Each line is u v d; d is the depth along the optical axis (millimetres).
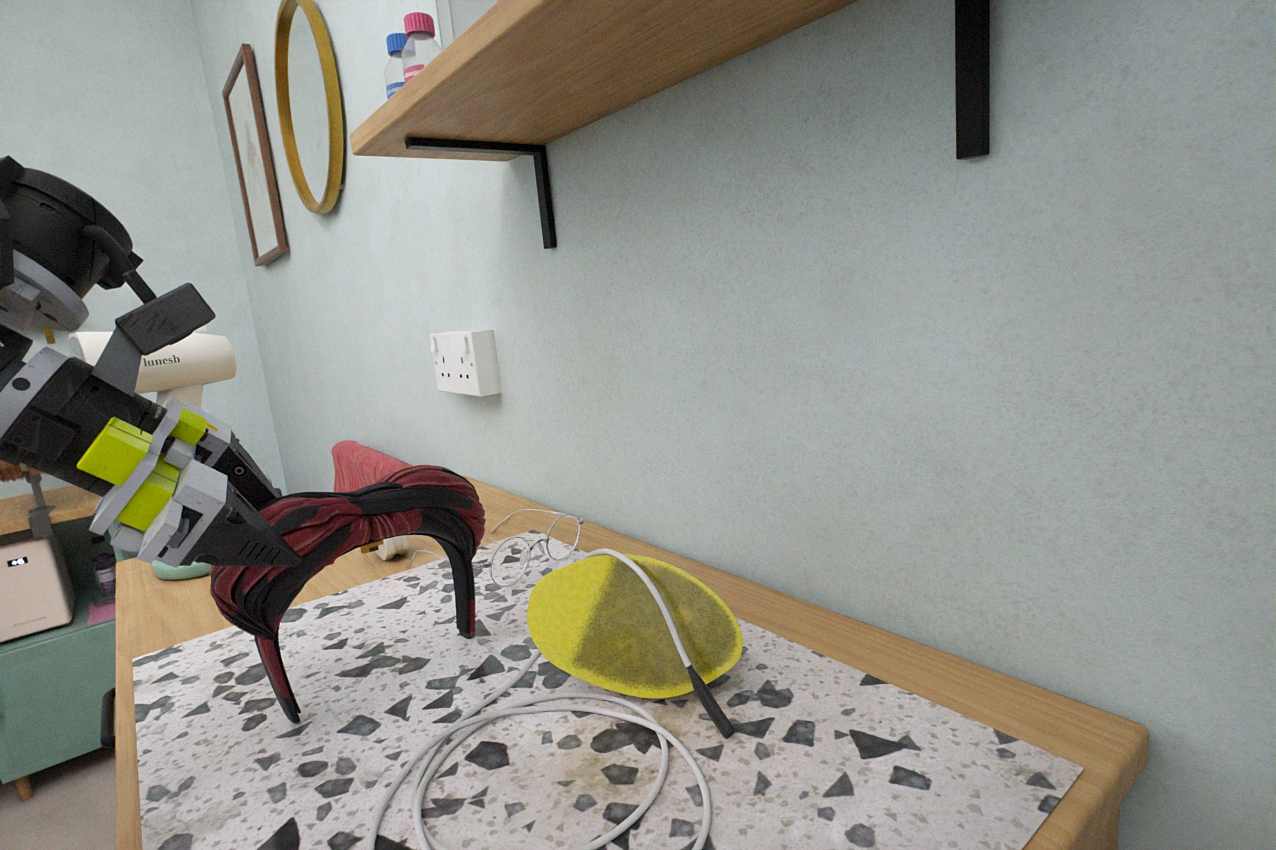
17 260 326
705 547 642
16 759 1743
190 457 361
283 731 426
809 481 526
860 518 495
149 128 2164
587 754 378
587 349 736
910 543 466
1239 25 287
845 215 456
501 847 318
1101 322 349
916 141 407
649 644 419
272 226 1789
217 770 394
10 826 1700
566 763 372
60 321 366
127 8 2099
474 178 866
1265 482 310
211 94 2213
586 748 383
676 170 575
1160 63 310
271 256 1817
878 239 440
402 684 468
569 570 431
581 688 443
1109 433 356
